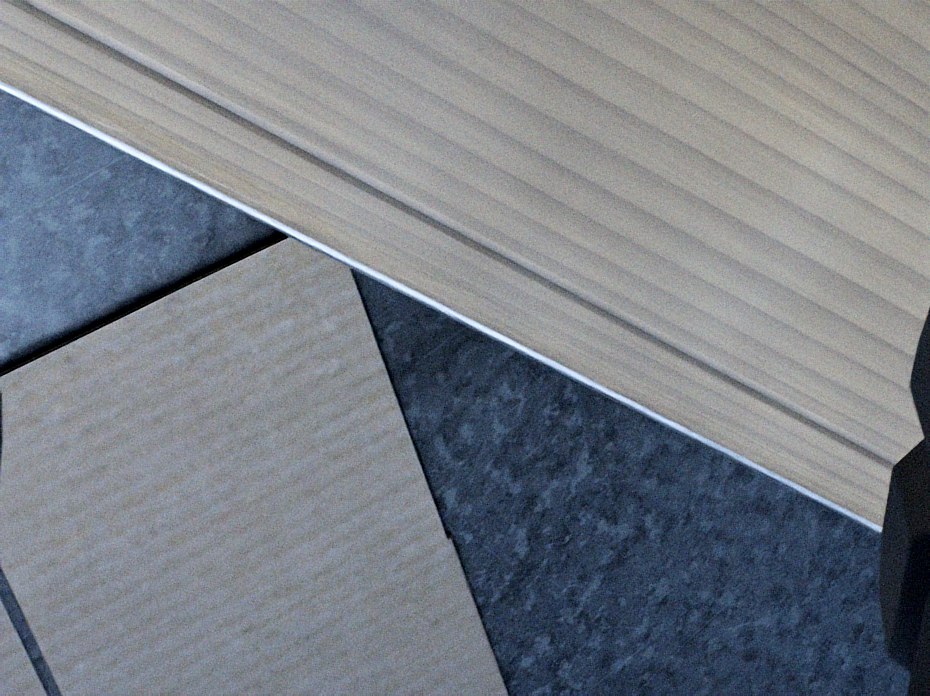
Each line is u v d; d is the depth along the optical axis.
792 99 0.332
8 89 0.281
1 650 1.259
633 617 1.475
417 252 0.310
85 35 0.279
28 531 1.244
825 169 0.339
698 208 0.330
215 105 0.290
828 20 0.331
